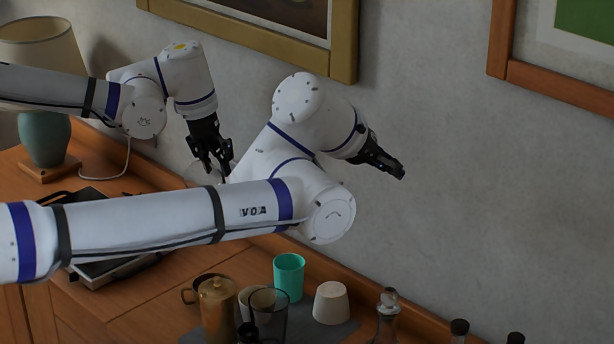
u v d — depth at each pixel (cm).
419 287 189.9
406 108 174.9
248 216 129.5
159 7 218.8
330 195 132.8
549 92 145.6
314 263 210.0
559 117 149.3
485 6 152.6
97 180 254.3
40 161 253.4
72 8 256.7
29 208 113.3
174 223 123.2
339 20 175.6
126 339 190.5
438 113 169.3
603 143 144.4
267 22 193.5
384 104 178.9
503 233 167.6
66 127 251.4
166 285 208.9
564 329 164.0
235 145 220.5
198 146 209.0
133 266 212.2
